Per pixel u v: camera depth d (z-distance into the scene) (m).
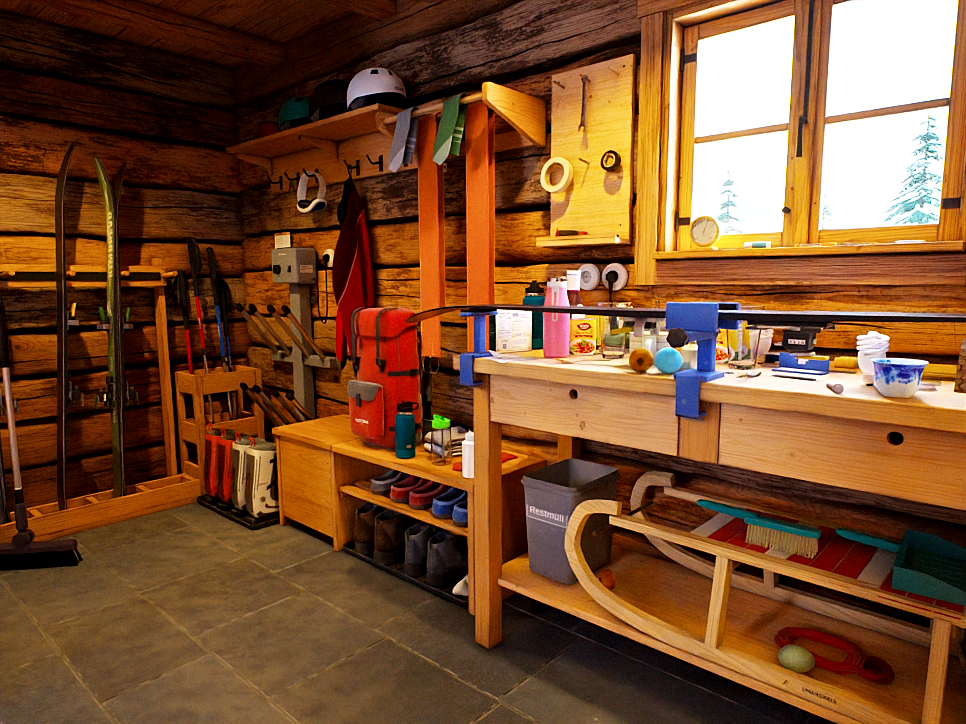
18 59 2.802
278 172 3.260
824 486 1.710
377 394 2.377
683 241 1.964
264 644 1.947
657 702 1.671
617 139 1.978
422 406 2.739
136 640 1.974
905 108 1.559
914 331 1.534
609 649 1.916
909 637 1.564
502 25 2.254
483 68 2.339
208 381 3.276
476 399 1.842
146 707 1.663
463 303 2.528
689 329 1.329
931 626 1.232
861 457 1.198
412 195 2.651
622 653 1.890
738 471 1.854
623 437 1.536
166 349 3.292
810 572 1.364
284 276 3.133
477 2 2.330
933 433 1.119
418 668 1.822
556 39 2.118
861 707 1.281
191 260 3.379
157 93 3.243
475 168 2.142
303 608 2.159
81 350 3.079
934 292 1.503
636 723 1.592
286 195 3.279
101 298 3.123
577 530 1.738
